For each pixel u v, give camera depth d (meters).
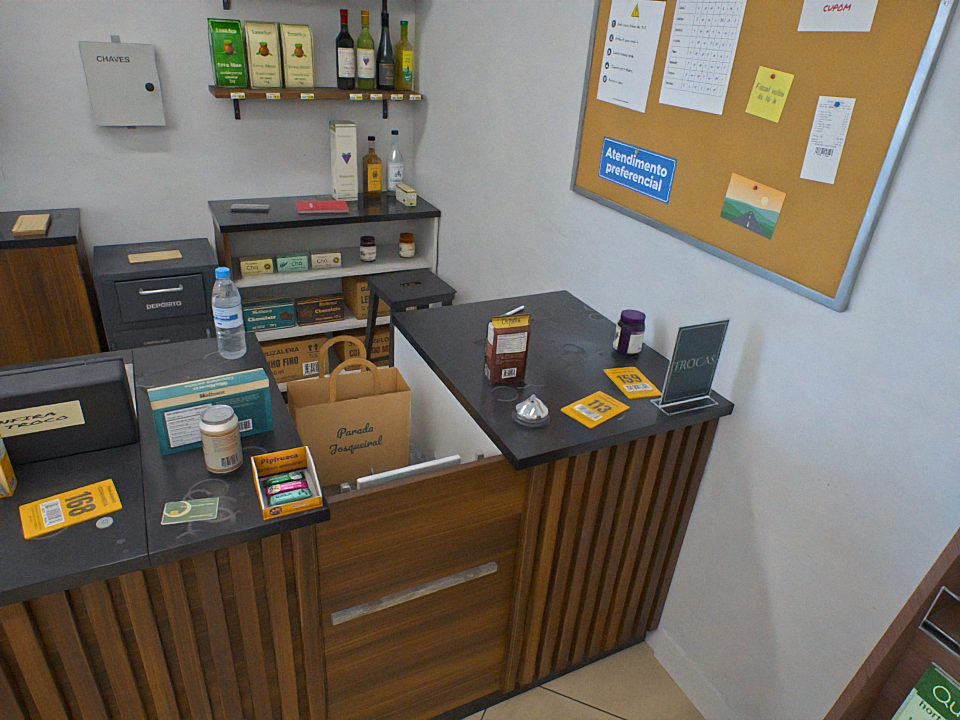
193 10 2.474
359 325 3.037
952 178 1.064
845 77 1.181
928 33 1.049
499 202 2.432
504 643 1.670
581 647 1.808
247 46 2.521
